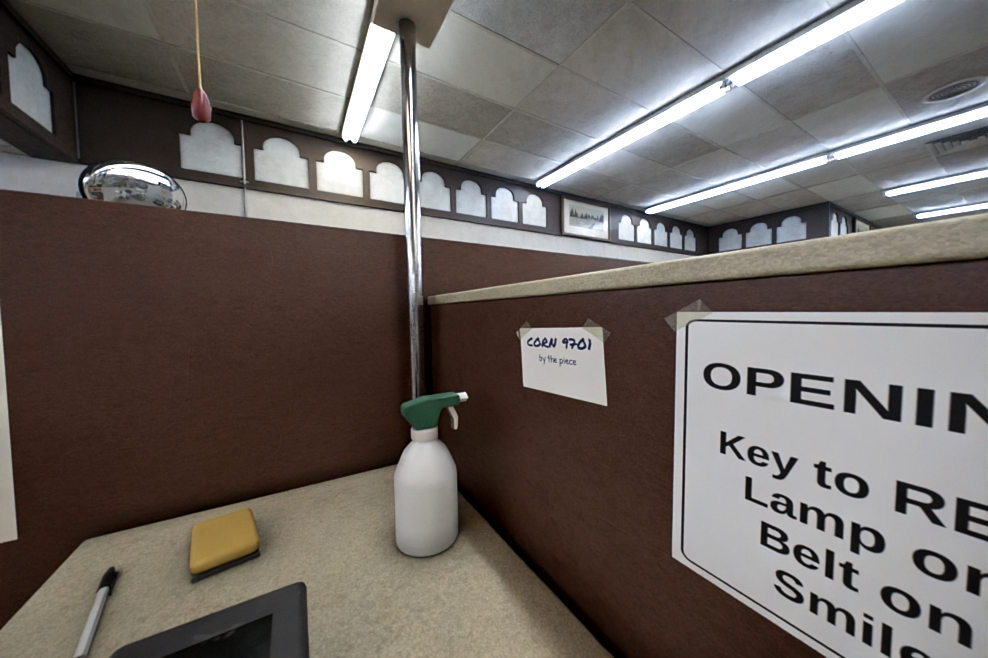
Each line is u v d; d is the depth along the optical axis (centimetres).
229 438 57.4
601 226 554.4
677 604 27.0
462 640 32.3
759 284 21.4
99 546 46.2
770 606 21.5
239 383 58.0
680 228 680.7
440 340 69.1
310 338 63.5
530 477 43.7
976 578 14.9
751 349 21.9
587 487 35.0
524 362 43.8
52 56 230.4
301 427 63.0
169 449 53.5
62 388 47.5
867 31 223.5
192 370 54.7
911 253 15.8
